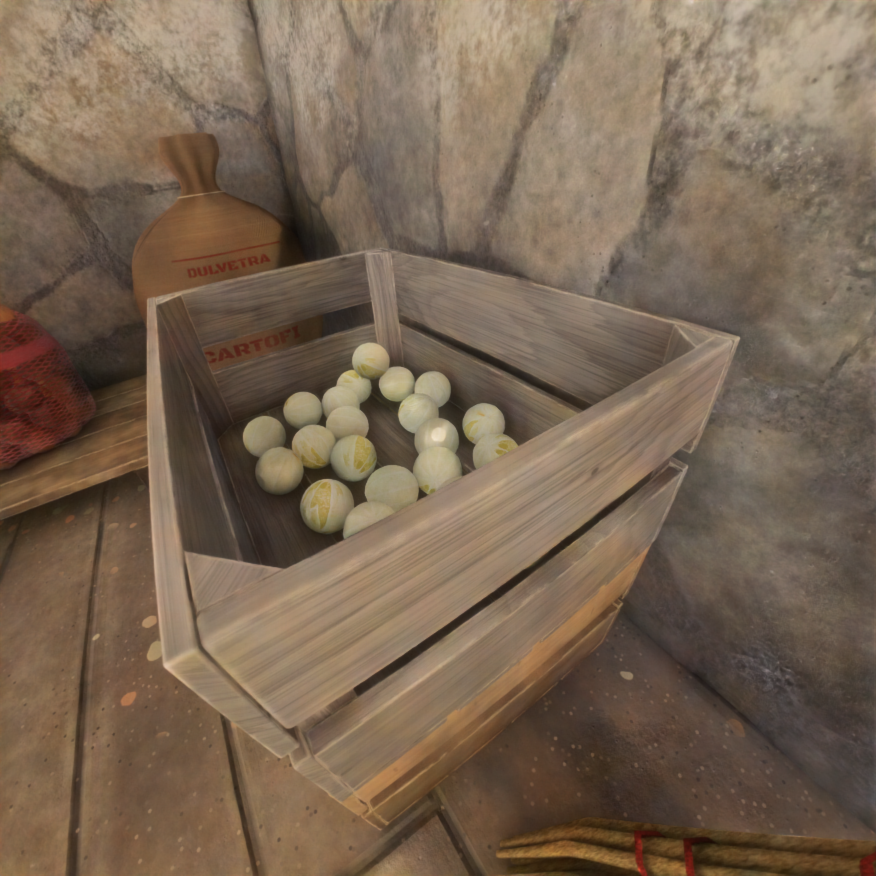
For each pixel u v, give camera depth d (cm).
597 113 28.4
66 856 30.6
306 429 42.0
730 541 32.3
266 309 49.1
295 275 49.2
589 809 32.4
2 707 41.3
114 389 93.4
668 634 42.8
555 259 37.8
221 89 82.3
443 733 26.5
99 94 71.2
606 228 31.9
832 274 20.5
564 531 19.1
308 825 32.8
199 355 46.3
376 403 55.5
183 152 65.1
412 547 12.1
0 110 64.6
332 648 12.3
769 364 25.2
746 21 18.9
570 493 17.3
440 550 13.2
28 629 49.9
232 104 84.9
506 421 45.3
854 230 19.0
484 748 37.3
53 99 67.9
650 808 32.0
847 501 23.7
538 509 16.1
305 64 66.1
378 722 17.4
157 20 70.7
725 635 35.9
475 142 40.0
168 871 30.0
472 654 20.0
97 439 73.9
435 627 15.8
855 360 21.1
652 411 18.7
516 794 33.9
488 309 40.3
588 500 19.0
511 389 42.3
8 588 55.8
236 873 29.9
